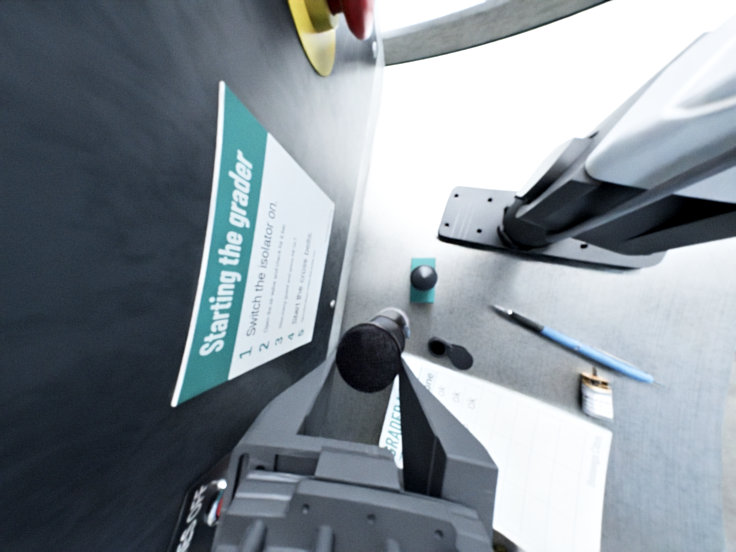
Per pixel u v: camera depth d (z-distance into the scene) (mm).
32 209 60
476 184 261
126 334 77
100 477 83
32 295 62
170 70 79
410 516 62
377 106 288
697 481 214
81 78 65
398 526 62
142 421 88
